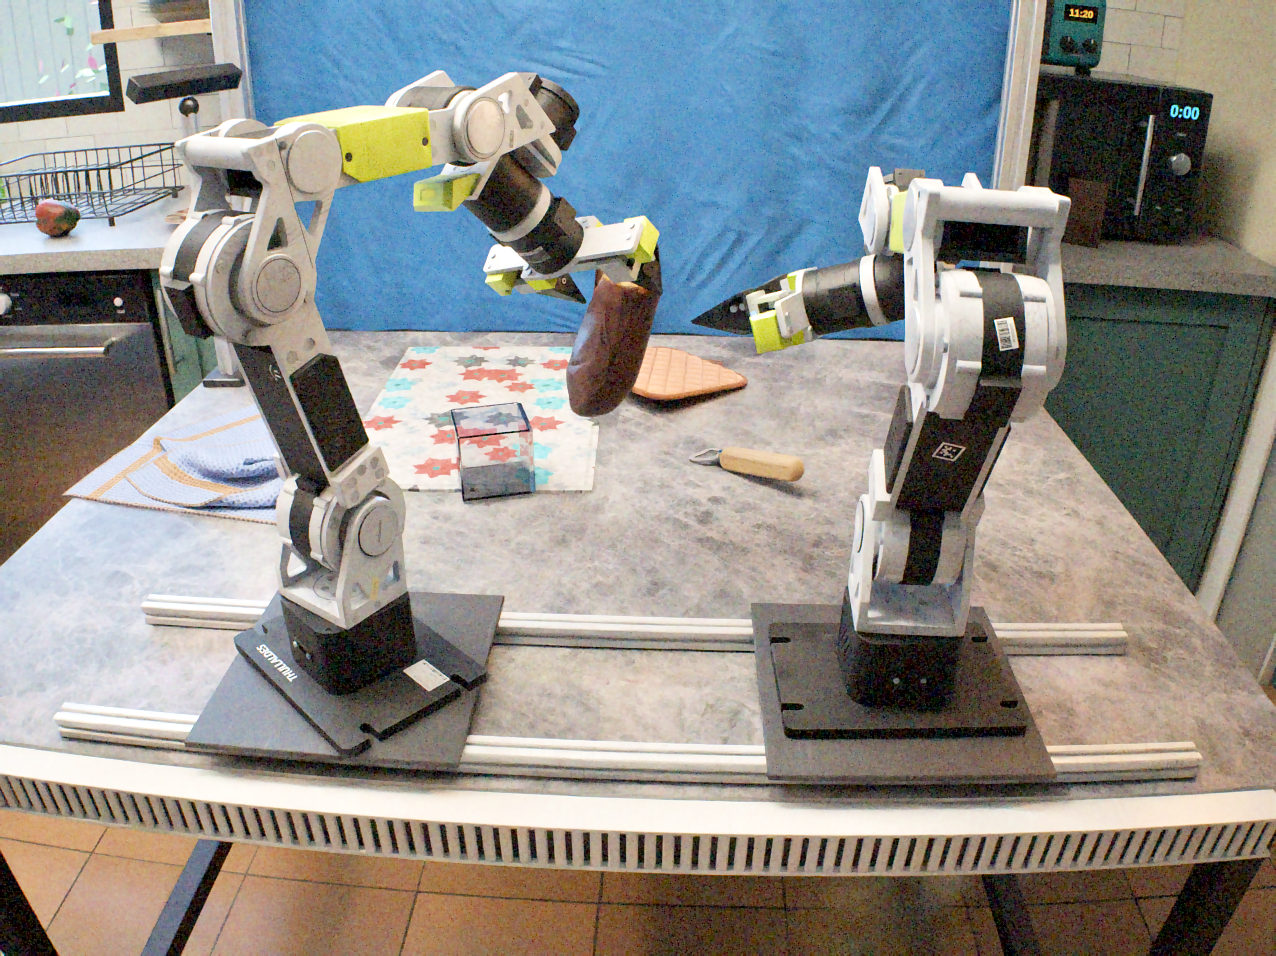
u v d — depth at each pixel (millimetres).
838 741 659
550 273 778
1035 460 1121
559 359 1397
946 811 635
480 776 663
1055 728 702
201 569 895
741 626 796
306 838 648
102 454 1849
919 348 490
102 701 717
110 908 1405
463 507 1010
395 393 1280
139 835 1551
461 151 636
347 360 1407
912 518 624
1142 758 641
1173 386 1700
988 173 1376
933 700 676
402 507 693
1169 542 1853
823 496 1037
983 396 474
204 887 1232
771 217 1423
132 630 803
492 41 1321
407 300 1512
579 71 1335
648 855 636
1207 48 1821
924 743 656
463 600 812
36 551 916
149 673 751
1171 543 1847
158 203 1993
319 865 1522
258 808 634
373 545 660
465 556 924
